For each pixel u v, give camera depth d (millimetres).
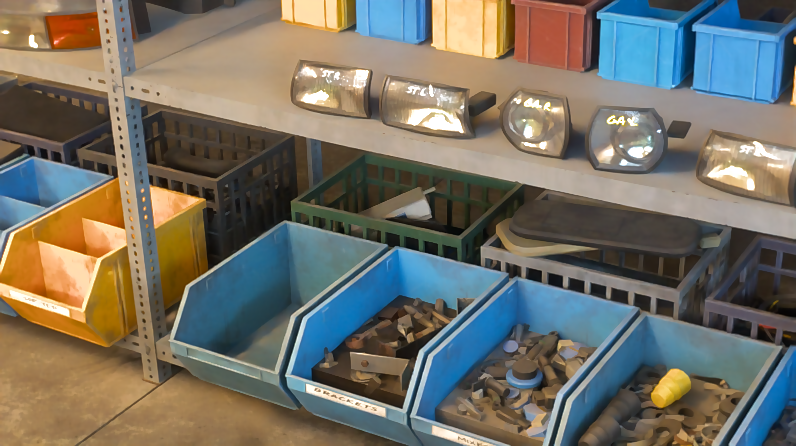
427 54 2544
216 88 2394
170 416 2640
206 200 3087
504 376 2346
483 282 2537
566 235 2512
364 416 2327
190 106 2397
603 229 2522
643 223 2545
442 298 2605
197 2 2801
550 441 2127
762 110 2233
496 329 2450
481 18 2481
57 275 2788
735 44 2242
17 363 2837
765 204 1897
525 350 2429
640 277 2752
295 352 2369
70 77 2533
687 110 2245
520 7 2440
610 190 2006
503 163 2089
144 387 2739
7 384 2763
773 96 2254
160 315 2702
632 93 2326
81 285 2758
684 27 2323
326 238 2695
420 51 2561
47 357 2856
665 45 2304
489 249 2559
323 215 2749
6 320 3006
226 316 2617
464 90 2144
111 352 2868
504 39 2506
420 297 2633
